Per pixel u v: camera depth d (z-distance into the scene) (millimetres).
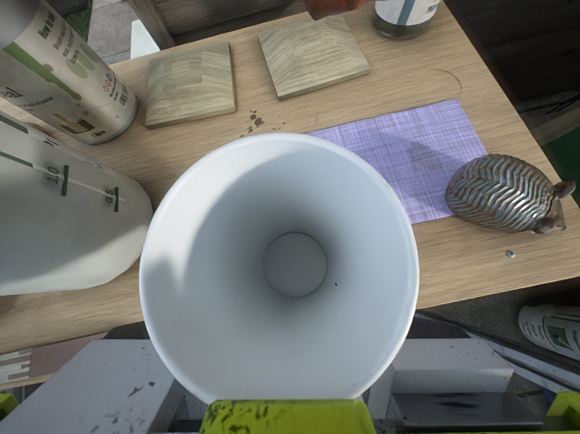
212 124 247
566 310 635
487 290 170
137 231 188
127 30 1461
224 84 247
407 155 208
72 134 236
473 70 229
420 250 184
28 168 115
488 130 208
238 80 261
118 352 63
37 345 196
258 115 243
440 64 236
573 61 787
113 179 175
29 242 118
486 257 177
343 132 222
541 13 578
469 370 58
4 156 106
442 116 215
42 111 201
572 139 420
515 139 202
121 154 249
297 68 234
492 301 780
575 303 750
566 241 173
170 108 243
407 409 57
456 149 204
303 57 233
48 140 136
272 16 465
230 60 266
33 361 185
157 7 409
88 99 211
